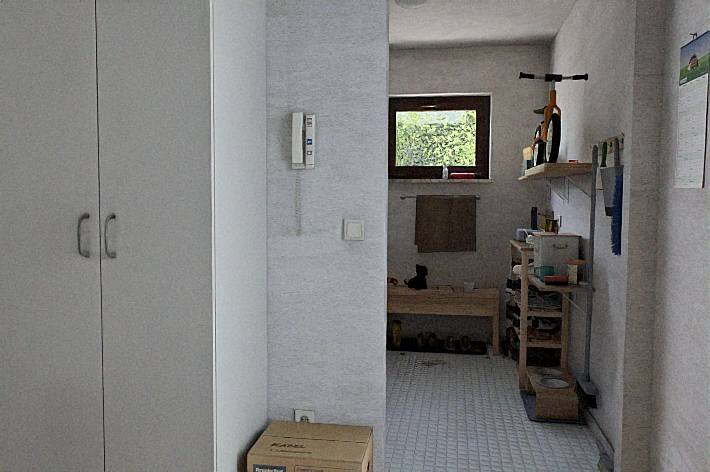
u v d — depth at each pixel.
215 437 1.919
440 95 4.953
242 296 2.139
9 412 2.027
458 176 4.862
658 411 2.124
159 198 1.890
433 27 4.266
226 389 2.001
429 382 3.886
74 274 1.956
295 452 2.091
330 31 2.321
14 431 2.028
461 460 2.736
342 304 2.375
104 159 1.914
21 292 1.993
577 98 3.626
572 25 3.819
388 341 4.869
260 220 2.325
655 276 2.172
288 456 2.060
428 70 4.879
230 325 2.028
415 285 4.715
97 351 1.958
